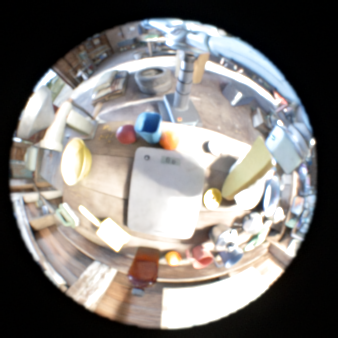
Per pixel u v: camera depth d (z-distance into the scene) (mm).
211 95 1164
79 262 176
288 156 50
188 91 641
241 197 282
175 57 1230
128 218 275
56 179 410
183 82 527
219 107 1154
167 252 291
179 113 929
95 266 176
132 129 245
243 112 1135
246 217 242
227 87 928
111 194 304
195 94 1174
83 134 292
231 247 172
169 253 264
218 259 280
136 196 276
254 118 1032
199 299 84
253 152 130
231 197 173
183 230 268
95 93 994
